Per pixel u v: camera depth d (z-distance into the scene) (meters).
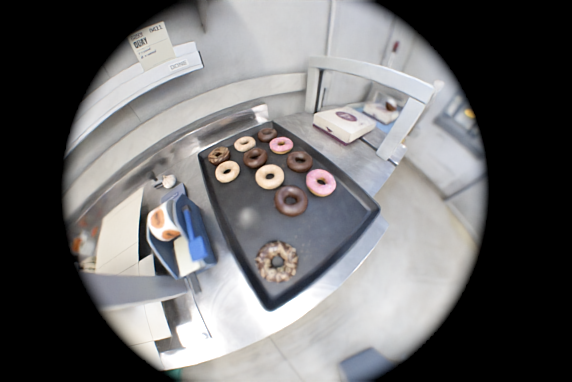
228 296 0.210
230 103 0.460
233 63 0.354
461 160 0.709
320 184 0.327
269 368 0.463
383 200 1.244
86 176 0.211
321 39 0.390
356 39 0.427
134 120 0.280
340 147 0.460
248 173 0.399
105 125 0.208
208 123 0.458
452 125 0.670
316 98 0.576
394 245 0.936
